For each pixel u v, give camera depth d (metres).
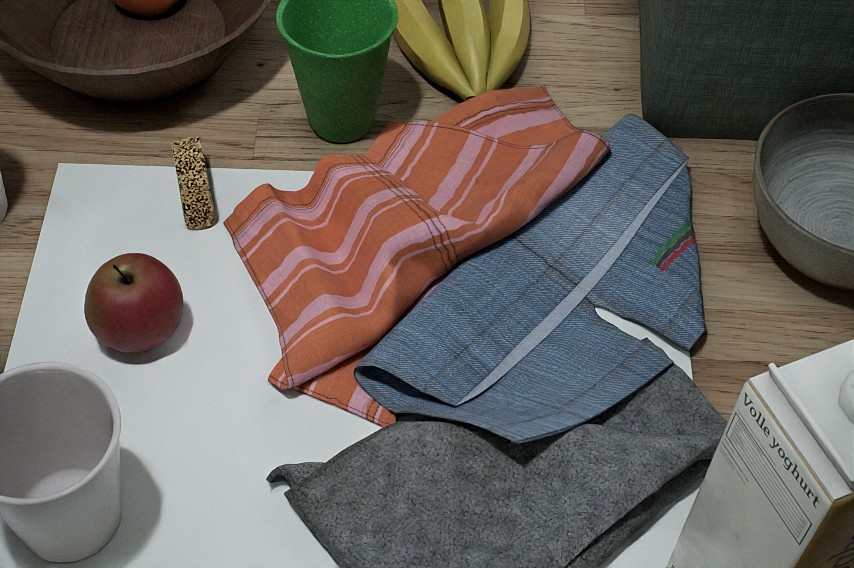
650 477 0.792
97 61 1.046
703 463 0.823
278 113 1.025
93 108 1.024
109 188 0.973
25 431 0.786
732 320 0.913
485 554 0.785
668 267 0.915
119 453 0.757
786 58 0.943
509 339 0.888
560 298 0.912
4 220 0.956
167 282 0.857
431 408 0.836
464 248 0.906
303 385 0.868
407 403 0.854
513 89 1.015
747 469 0.657
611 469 0.797
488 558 0.784
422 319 0.877
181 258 0.935
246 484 0.828
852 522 0.626
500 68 1.022
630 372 0.860
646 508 0.801
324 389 0.865
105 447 0.790
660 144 0.987
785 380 0.620
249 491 0.825
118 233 0.947
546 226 0.944
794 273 0.939
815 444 0.612
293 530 0.810
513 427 0.797
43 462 0.810
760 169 0.902
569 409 0.831
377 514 0.801
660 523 0.817
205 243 0.943
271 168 0.990
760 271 0.939
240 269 0.930
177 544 0.803
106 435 0.779
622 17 1.097
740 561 0.695
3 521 0.810
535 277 0.917
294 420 0.857
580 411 0.828
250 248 0.931
